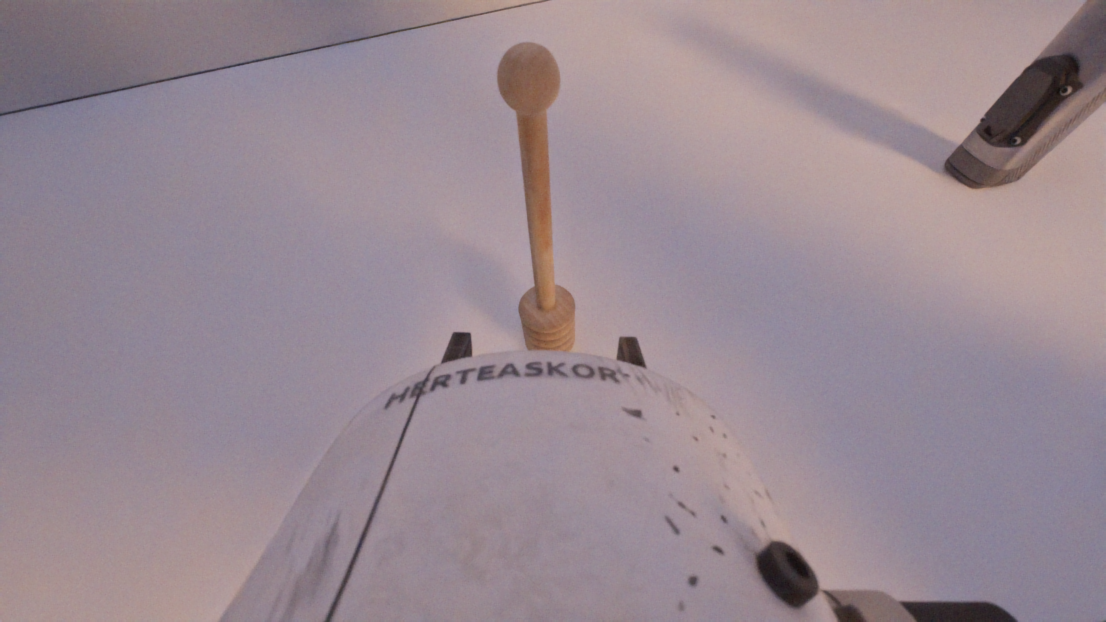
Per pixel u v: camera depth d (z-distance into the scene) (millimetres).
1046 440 139
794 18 321
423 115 260
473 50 307
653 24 323
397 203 214
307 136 251
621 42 307
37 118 271
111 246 203
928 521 126
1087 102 169
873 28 308
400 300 179
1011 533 124
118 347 170
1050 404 145
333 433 147
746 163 224
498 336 168
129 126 263
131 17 265
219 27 285
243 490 137
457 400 56
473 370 63
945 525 126
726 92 265
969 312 168
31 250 203
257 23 291
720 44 301
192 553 127
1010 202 202
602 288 180
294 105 271
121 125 264
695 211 205
